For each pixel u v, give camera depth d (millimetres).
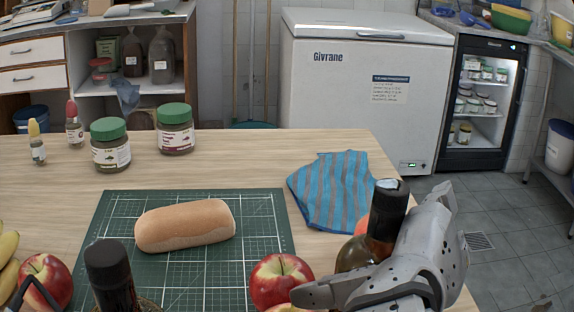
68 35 1976
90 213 657
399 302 231
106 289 271
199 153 847
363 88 2176
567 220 2105
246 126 2513
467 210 2218
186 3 2302
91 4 2011
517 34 2193
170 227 573
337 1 2592
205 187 741
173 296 512
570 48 2270
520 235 2010
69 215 647
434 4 2521
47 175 750
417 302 225
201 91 2797
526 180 2456
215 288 529
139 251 582
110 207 669
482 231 2049
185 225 580
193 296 515
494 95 2607
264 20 2611
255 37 2655
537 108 2395
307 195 702
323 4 2594
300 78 2123
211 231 592
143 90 2159
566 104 2014
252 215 670
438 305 298
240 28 2620
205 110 2860
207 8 2555
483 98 2583
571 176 2192
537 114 2415
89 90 2161
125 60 2291
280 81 2596
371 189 738
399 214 365
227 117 2883
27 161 792
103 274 266
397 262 292
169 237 572
